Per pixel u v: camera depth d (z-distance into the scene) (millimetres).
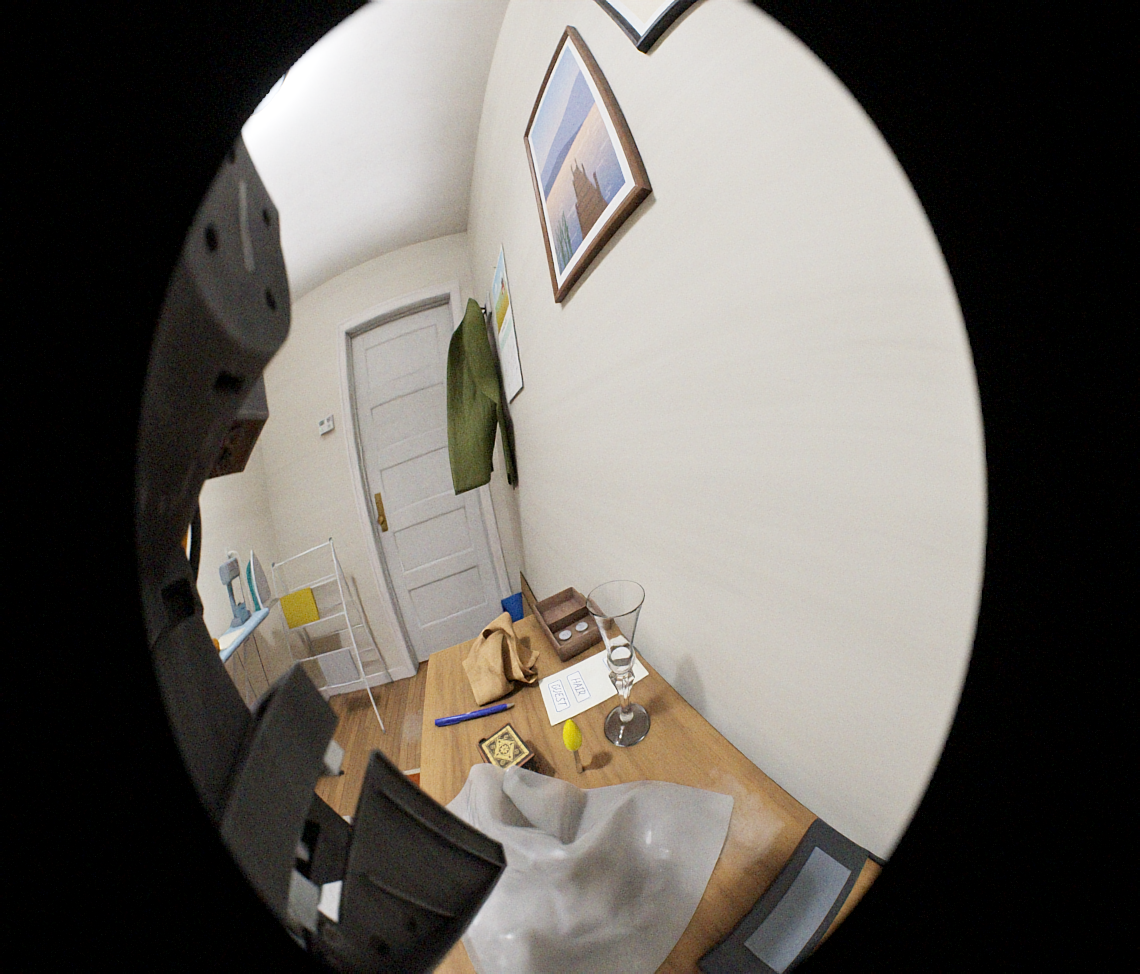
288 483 1267
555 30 160
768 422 180
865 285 63
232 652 398
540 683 417
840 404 112
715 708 291
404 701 1480
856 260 62
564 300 474
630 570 461
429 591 1846
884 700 67
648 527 387
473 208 1178
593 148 252
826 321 105
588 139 252
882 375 71
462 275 1597
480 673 410
